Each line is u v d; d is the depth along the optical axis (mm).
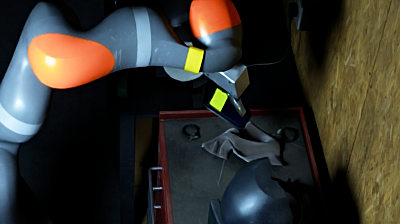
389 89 1923
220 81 2196
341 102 2311
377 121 2013
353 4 2178
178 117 2546
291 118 2587
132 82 2709
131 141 2749
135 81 2713
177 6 2582
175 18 2560
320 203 2366
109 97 2657
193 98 2678
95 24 4235
